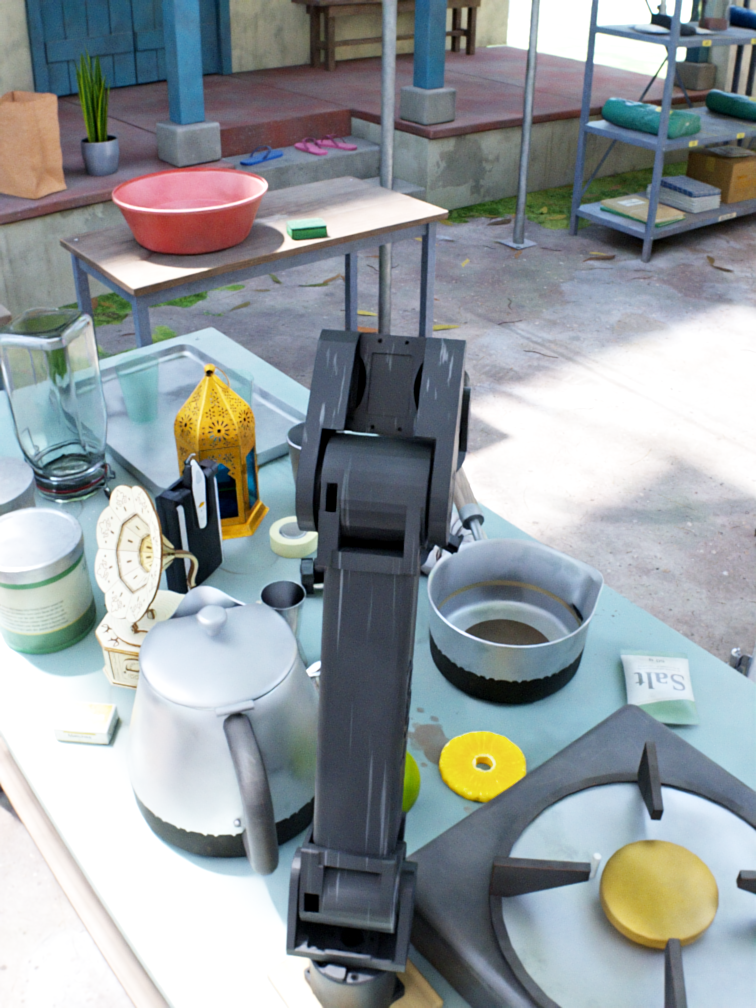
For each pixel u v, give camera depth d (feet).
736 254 14.195
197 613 2.655
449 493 1.726
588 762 2.483
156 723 2.343
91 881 2.412
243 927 2.307
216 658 2.369
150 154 12.878
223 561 3.564
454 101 14.671
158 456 4.152
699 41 12.275
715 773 2.451
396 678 1.813
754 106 14.486
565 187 16.795
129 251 7.612
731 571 7.629
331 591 1.789
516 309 12.003
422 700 3.000
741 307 12.383
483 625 3.285
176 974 2.185
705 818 2.316
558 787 2.412
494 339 11.219
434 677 3.088
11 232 10.935
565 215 15.357
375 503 1.723
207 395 3.456
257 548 3.637
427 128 14.440
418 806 2.651
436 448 1.738
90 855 2.461
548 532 8.025
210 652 2.385
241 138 14.568
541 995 1.908
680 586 7.457
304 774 2.461
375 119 15.276
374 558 1.749
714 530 8.105
